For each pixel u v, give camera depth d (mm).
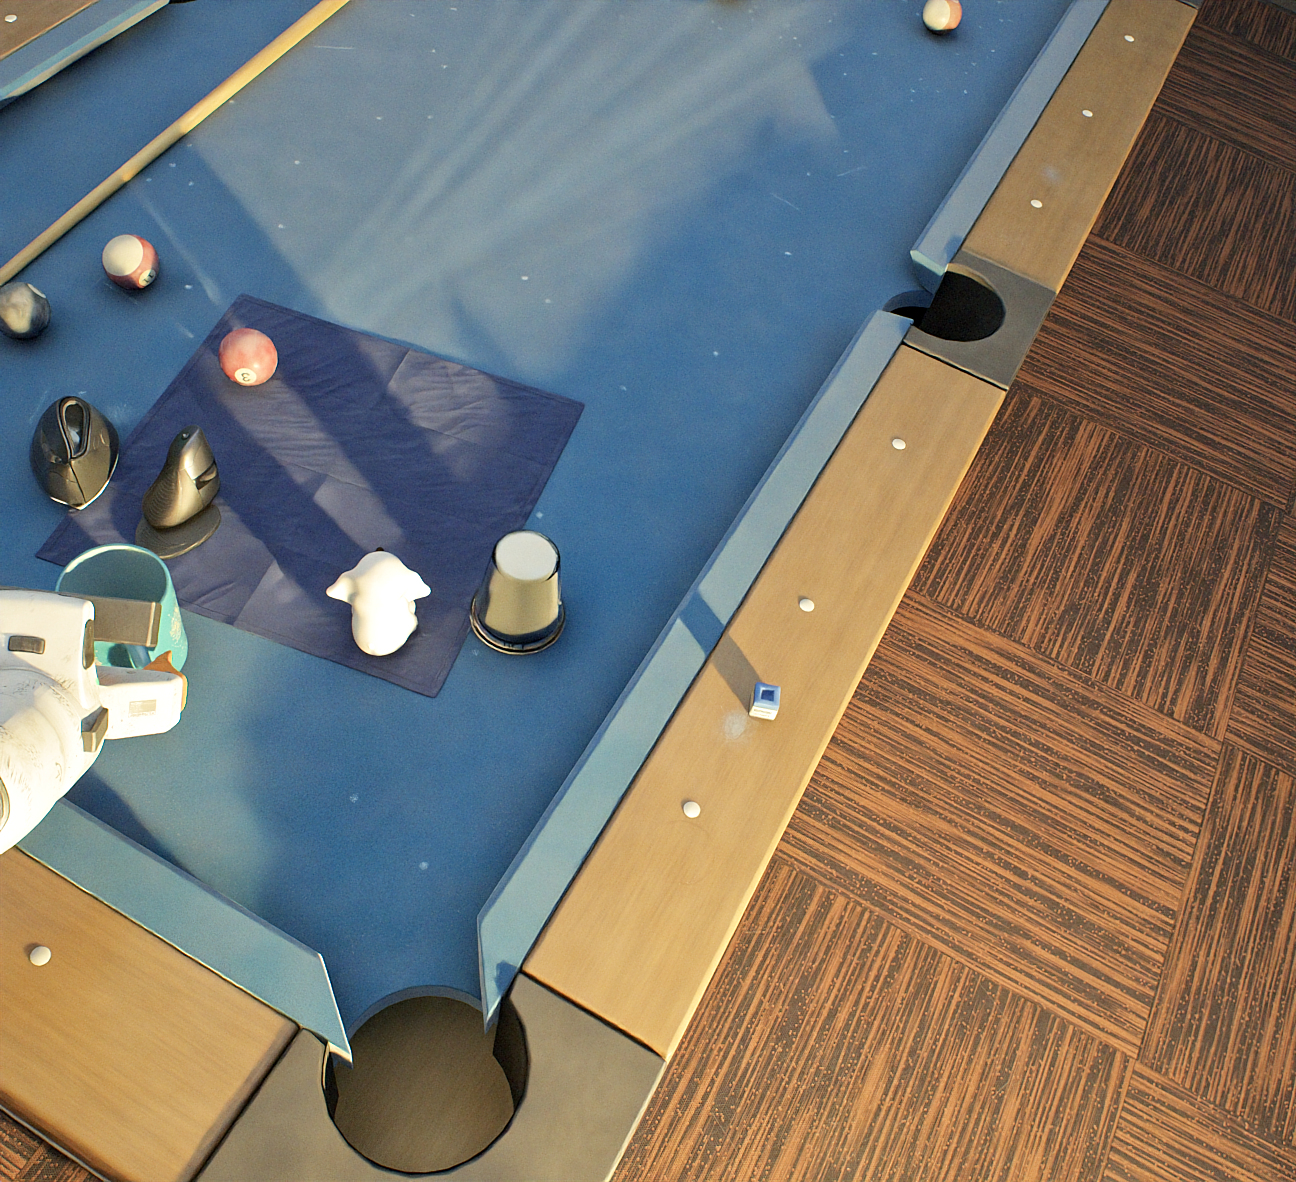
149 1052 875
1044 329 2738
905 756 2058
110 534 1168
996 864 1968
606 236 1521
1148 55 1876
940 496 1294
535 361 1382
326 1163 850
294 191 1483
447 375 1348
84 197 1425
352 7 1719
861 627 1181
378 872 1019
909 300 1558
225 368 1263
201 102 1526
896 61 1841
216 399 1280
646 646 1184
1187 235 3018
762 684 1101
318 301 1385
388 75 1641
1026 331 1461
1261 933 1966
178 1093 863
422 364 1351
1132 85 1818
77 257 1369
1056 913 1935
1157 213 3053
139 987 900
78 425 1158
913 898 1914
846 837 1956
